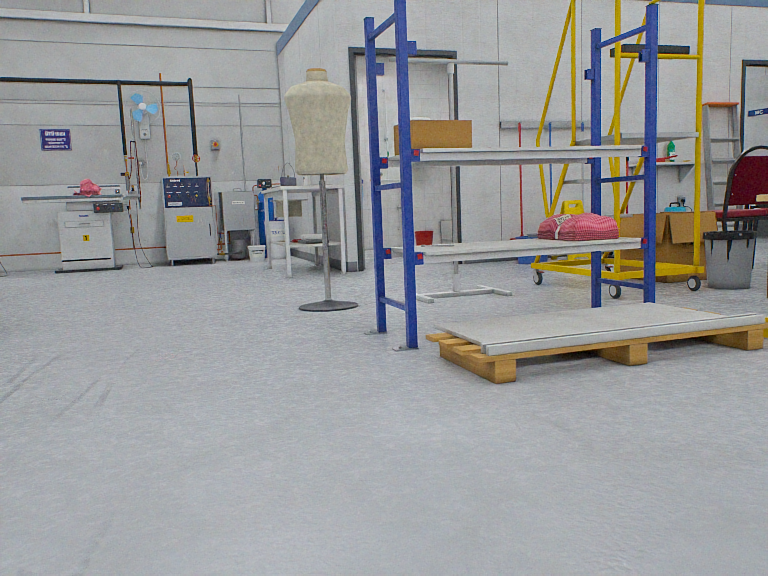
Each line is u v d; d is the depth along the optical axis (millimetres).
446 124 3020
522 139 7052
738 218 4914
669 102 7599
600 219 3230
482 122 6886
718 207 7964
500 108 6936
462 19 6709
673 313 2877
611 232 3227
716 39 7719
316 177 7567
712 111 7801
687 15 7561
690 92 7677
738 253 4275
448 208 10218
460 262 6945
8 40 8175
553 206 4679
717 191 7937
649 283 3277
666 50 4076
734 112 7804
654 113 3191
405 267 2875
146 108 8533
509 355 2297
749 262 4307
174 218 8242
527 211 7153
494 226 7044
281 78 9064
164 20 8626
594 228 3199
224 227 8681
